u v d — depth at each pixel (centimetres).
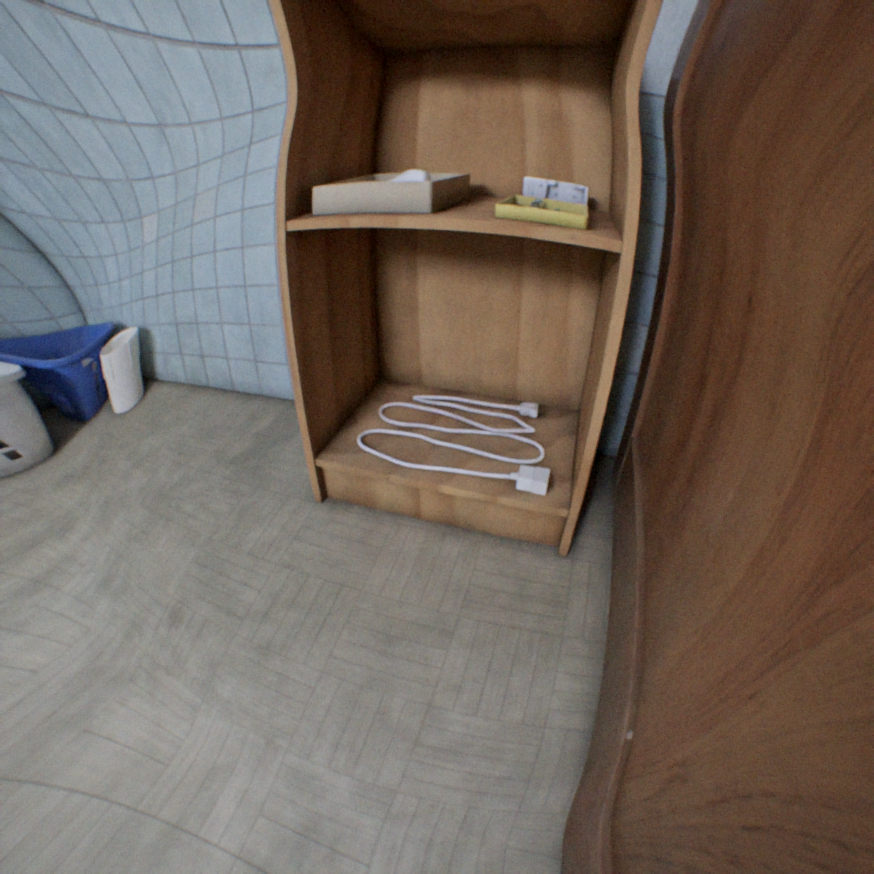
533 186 65.3
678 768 22.2
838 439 15.9
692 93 39.1
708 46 37.4
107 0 63.9
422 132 68.9
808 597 16.0
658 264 74.8
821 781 12.6
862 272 14.2
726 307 38.6
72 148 81.7
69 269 107.5
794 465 22.2
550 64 52.0
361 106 59.1
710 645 28.9
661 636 42.3
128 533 73.9
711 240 42.3
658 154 60.3
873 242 14.1
